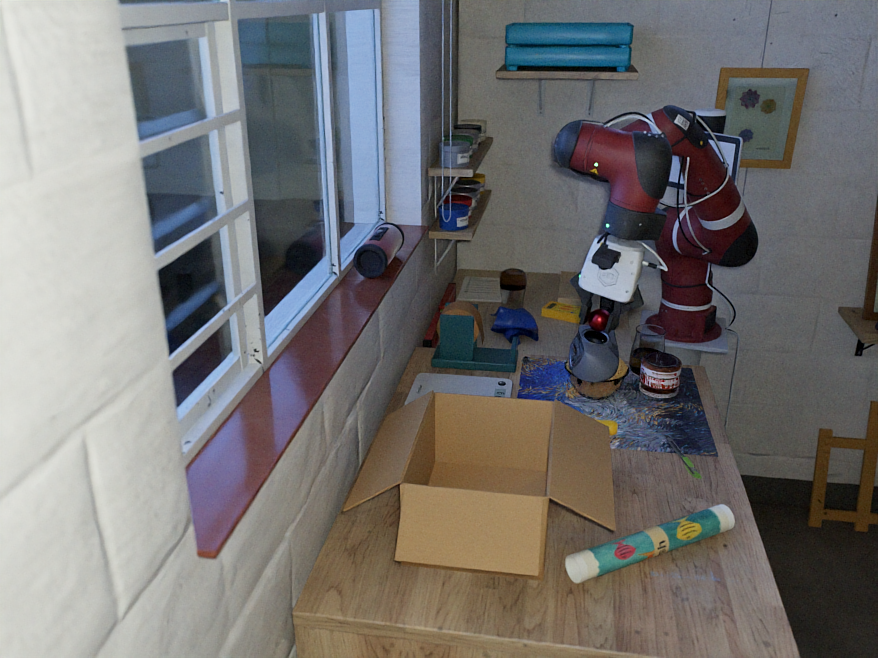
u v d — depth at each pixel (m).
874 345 2.623
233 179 1.173
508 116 2.547
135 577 0.732
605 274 1.444
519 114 2.540
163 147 0.923
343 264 1.752
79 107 0.610
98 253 0.641
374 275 1.694
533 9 2.413
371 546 1.285
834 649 2.263
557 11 2.404
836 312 2.604
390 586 1.198
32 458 0.577
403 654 1.152
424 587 1.196
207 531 0.904
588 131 1.383
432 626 1.122
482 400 1.442
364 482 1.265
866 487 2.723
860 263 2.528
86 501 0.649
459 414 1.461
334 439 1.377
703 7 2.332
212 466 1.029
